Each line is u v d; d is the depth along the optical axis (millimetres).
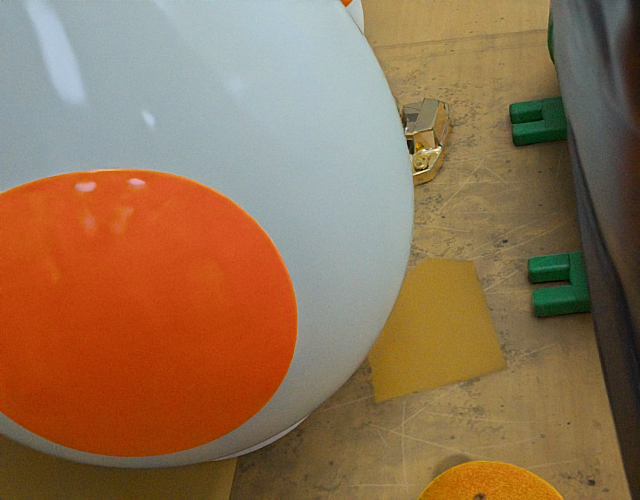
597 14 81
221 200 199
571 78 103
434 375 312
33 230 191
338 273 227
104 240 193
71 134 187
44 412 220
